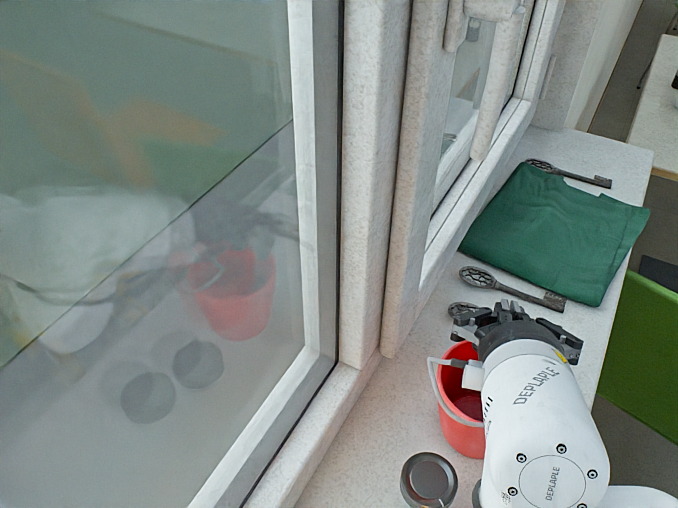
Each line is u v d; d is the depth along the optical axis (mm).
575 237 864
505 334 487
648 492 382
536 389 389
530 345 455
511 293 783
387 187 486
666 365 990
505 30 390
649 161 1030
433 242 715
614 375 1110
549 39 903
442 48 417
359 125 423
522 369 420
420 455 569
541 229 859
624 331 1011
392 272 563
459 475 601
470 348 615
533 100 979
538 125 1106
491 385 431
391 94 418
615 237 863
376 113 410
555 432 347
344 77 403
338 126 427
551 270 807
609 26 1336
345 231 502
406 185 487
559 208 904
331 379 625
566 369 435
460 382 645
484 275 808
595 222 890
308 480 587
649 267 2089
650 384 1051
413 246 551
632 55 3418
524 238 845
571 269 814
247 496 526
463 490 590
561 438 345
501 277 812
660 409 1076
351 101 413
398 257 546
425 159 481
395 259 550
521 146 1056
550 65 981
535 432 350
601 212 909
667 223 2300
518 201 923
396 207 508
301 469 552
